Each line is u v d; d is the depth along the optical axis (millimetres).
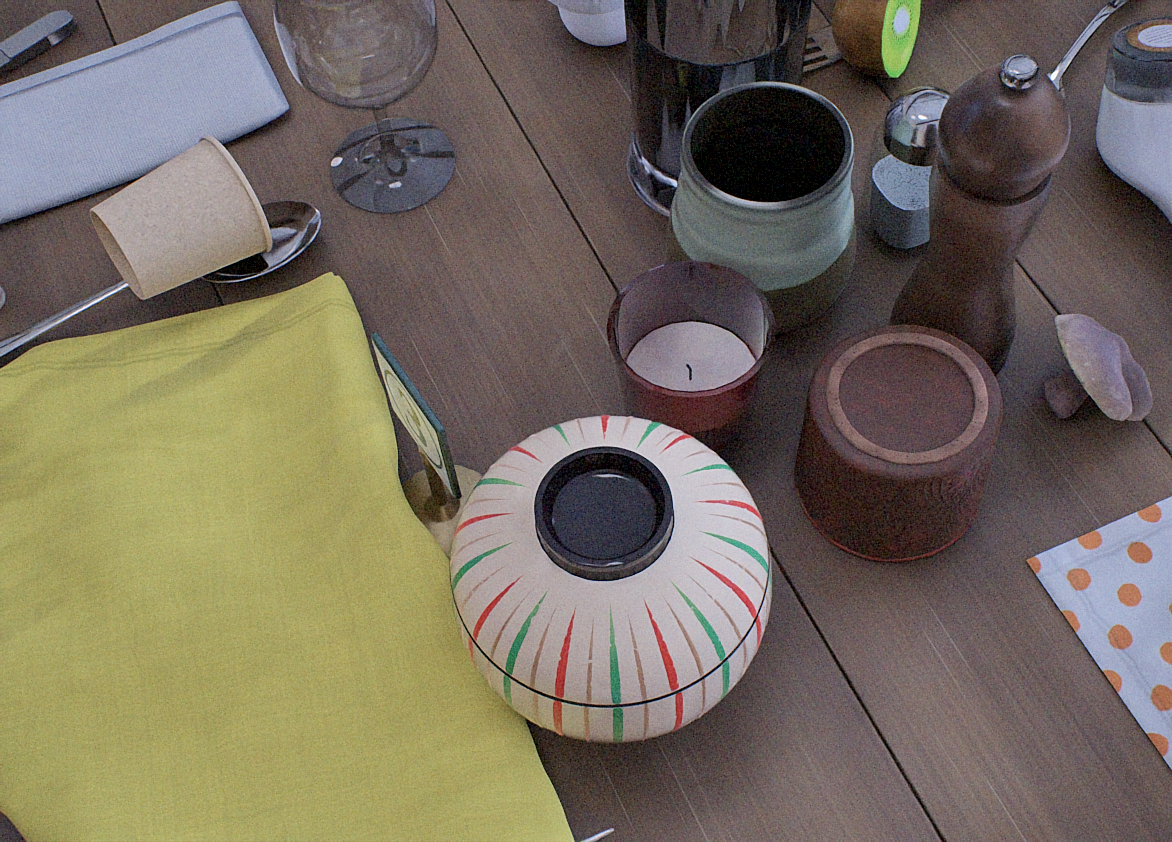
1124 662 616
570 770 608
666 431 567
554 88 803
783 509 663
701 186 633
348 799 592
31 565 665
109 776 603
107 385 710
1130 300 707
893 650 625
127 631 632
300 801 592
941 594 637
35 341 739
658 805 599
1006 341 668
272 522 664
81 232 773
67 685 624
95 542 656
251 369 711
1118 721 604
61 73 828
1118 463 663
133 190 698
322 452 669
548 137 785
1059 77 775
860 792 596
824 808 594
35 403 704
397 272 746
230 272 751
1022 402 683
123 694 623
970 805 590
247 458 685
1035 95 553
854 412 605
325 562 645
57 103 813
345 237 760
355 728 607
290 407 694
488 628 537
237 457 685
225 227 702
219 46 821
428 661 610
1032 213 591
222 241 705
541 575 530
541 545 534
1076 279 716
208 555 650
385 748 601
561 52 816
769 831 590
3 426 700
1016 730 605
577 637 522
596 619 522
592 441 558
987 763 599
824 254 656
